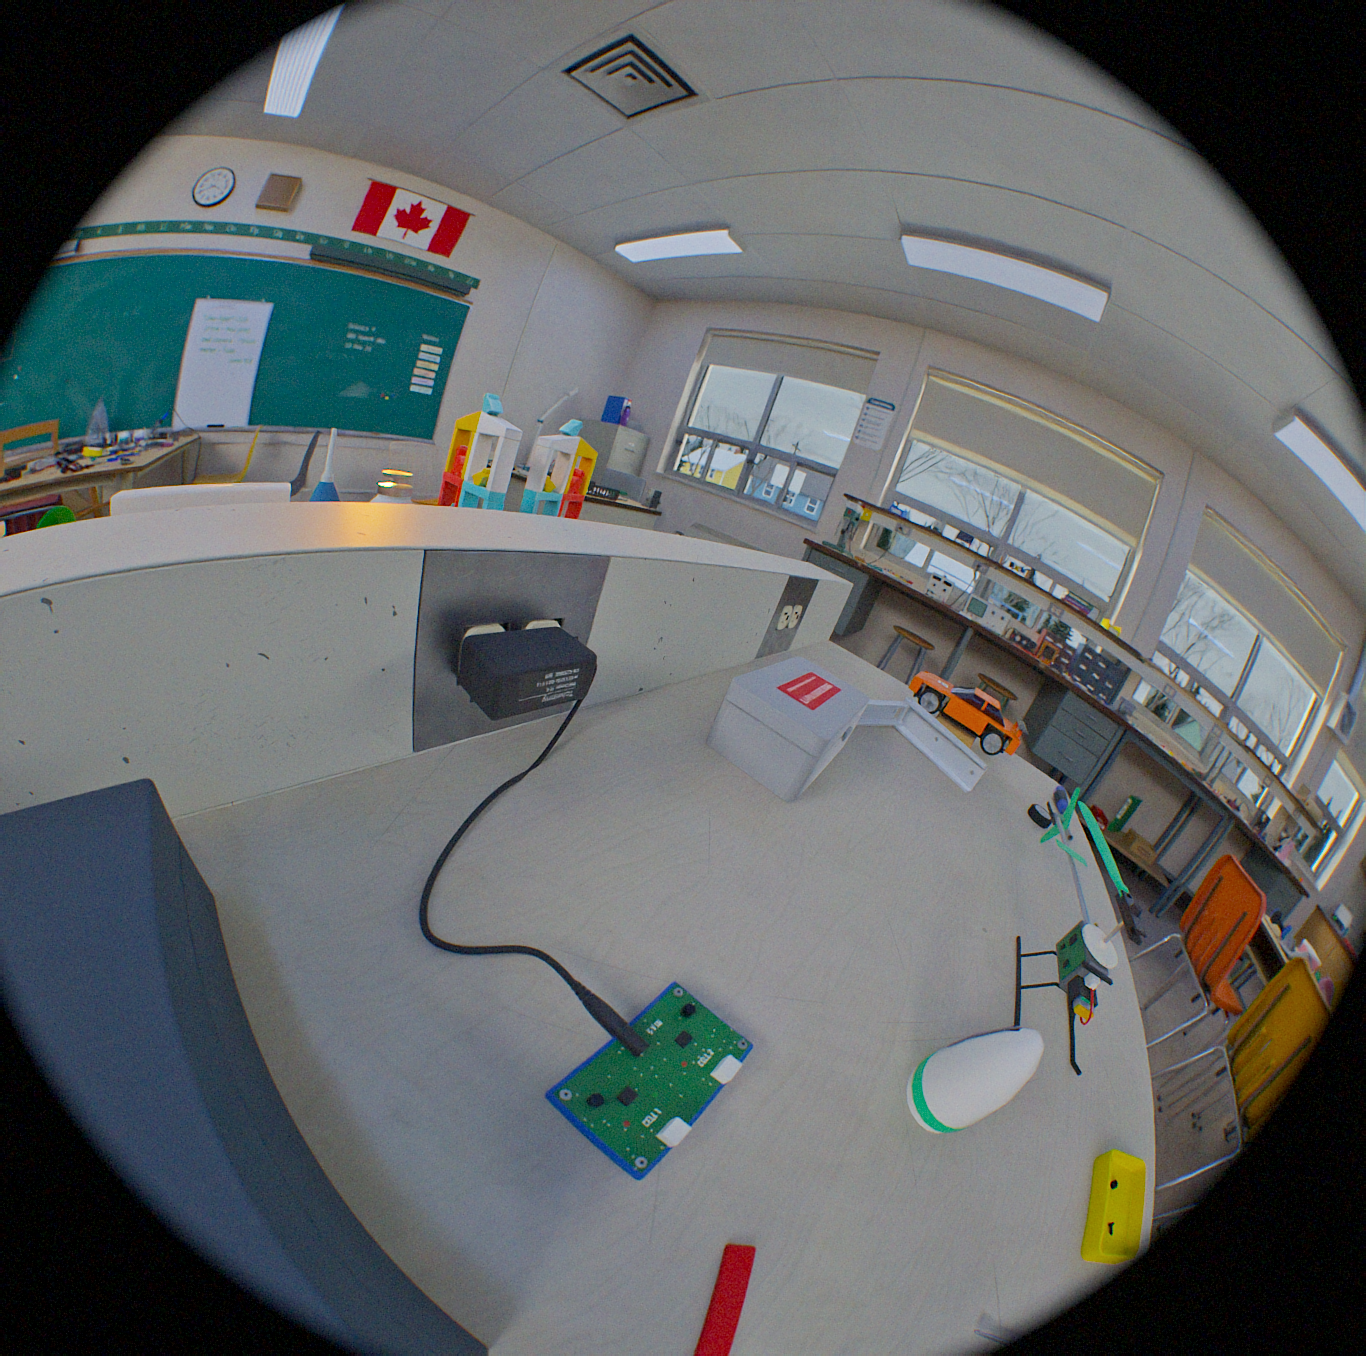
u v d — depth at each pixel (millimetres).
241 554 104
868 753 415
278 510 154
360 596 154
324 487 331
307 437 2167
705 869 220
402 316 2161
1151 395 1210
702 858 227
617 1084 104
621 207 1947
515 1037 114
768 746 300
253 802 141
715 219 1906
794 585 525
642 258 2627
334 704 164
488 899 162
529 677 202
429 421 2871
